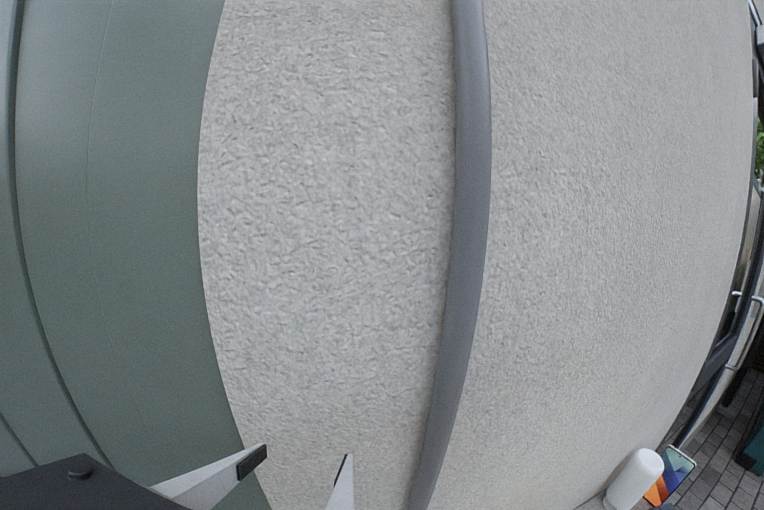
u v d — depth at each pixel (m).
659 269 0.172
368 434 0.148
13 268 0.081
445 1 0.090
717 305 0.269
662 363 0.230
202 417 0.135
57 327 0.103
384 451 0.155
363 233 0.117
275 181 0.105
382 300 0.127
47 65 0.058
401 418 0.149
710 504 0.455
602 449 0.250
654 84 0.121
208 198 0.101
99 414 0.124
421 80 0.103
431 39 0.097
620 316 0.170
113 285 0.105
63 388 0.112
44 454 0.121
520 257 0.135
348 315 0.126
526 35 0.101
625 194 0.140
